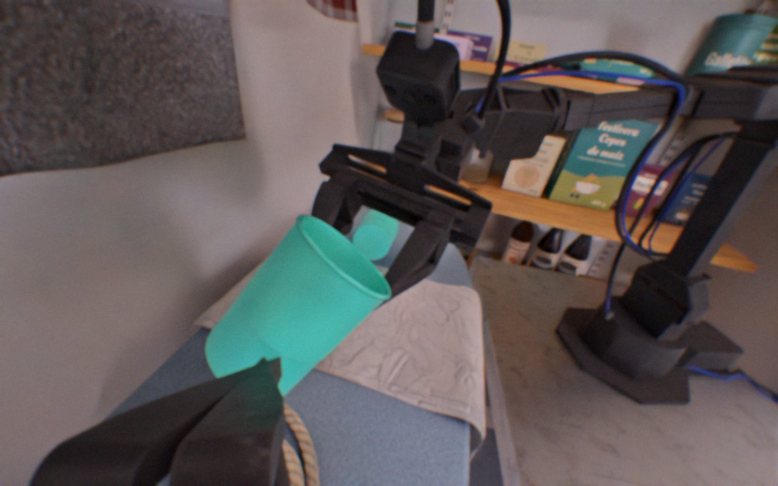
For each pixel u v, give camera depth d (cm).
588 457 38.9
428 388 36.1
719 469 40.0
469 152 27.0
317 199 23.9
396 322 44.6
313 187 79.1
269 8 46.9
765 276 81.2
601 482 36.6
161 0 13.6
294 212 72.3
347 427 31.6
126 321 36.9
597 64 72.3
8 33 9.2
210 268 49.0
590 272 128.0
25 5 9.3
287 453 27.7
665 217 96.2
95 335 33.7
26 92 9.9
